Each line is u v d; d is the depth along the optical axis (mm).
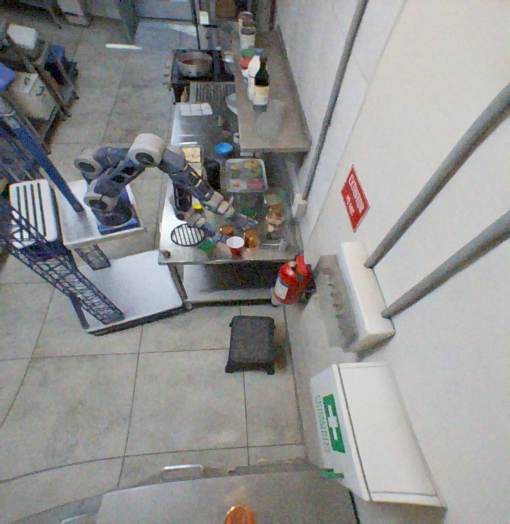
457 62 534
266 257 1697
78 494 1803
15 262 2628
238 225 1399
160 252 1697
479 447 531
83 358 2193
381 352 838
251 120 1511
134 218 1463
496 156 455
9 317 2351
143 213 2981
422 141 622
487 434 510
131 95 4166
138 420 1983
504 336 455
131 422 1976
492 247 467
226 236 1615
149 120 3851
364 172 891
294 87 1634
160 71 4554
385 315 759
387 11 744
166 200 1922
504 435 483
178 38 5168
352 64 924
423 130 617
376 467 664
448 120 548
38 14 5181
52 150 3474
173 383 2115
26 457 1888
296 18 1607
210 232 1589
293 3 1675
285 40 1894
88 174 1496
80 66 4535
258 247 1735
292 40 1704
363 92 857
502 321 457
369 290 815
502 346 460
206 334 2314
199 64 2998
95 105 4006
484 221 479
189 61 3026
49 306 2410
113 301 2257
